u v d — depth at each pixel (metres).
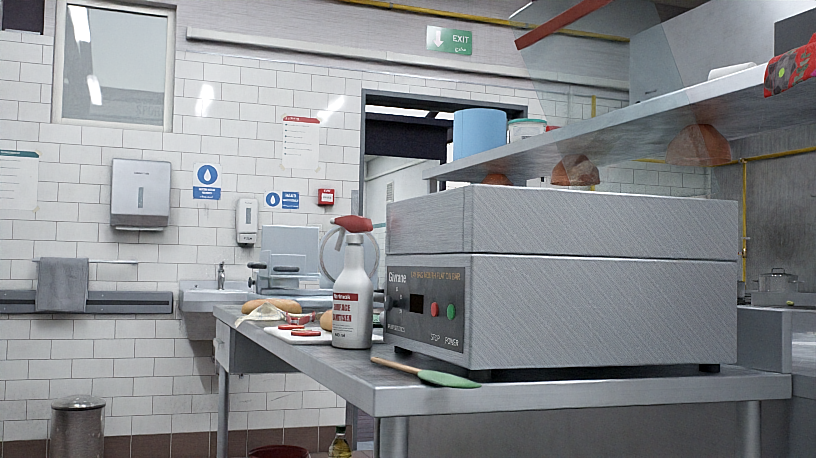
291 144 4.303
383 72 4.500
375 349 1.408
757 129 1.727
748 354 1.256
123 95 7.145
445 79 4.632
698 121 1.653
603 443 1.664
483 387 1.016
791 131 4.597
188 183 4.107
